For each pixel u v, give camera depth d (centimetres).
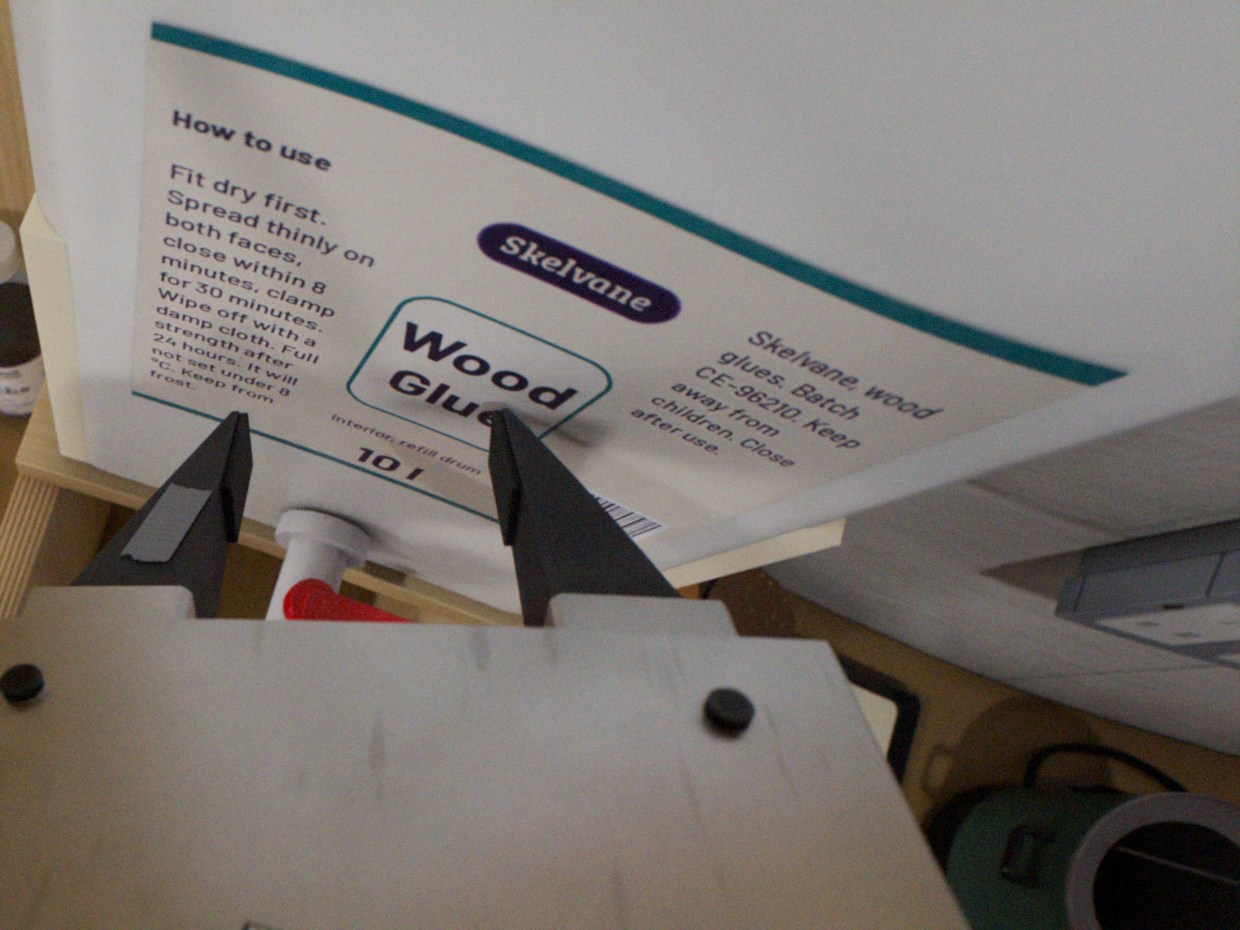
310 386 19.7
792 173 8.7
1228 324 8.8
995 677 61.3
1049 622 50.5
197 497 15.9
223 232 14.6
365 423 20.6
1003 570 46.6
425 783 9.2
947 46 7.0
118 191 14.3
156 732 10.5
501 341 14.8
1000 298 9.2
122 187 14.2
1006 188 8.0
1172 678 52.6
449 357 16.1
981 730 61.6
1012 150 7.7
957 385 10.7
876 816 7.5
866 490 14.1
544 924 7.7
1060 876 50.7
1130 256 8.4
